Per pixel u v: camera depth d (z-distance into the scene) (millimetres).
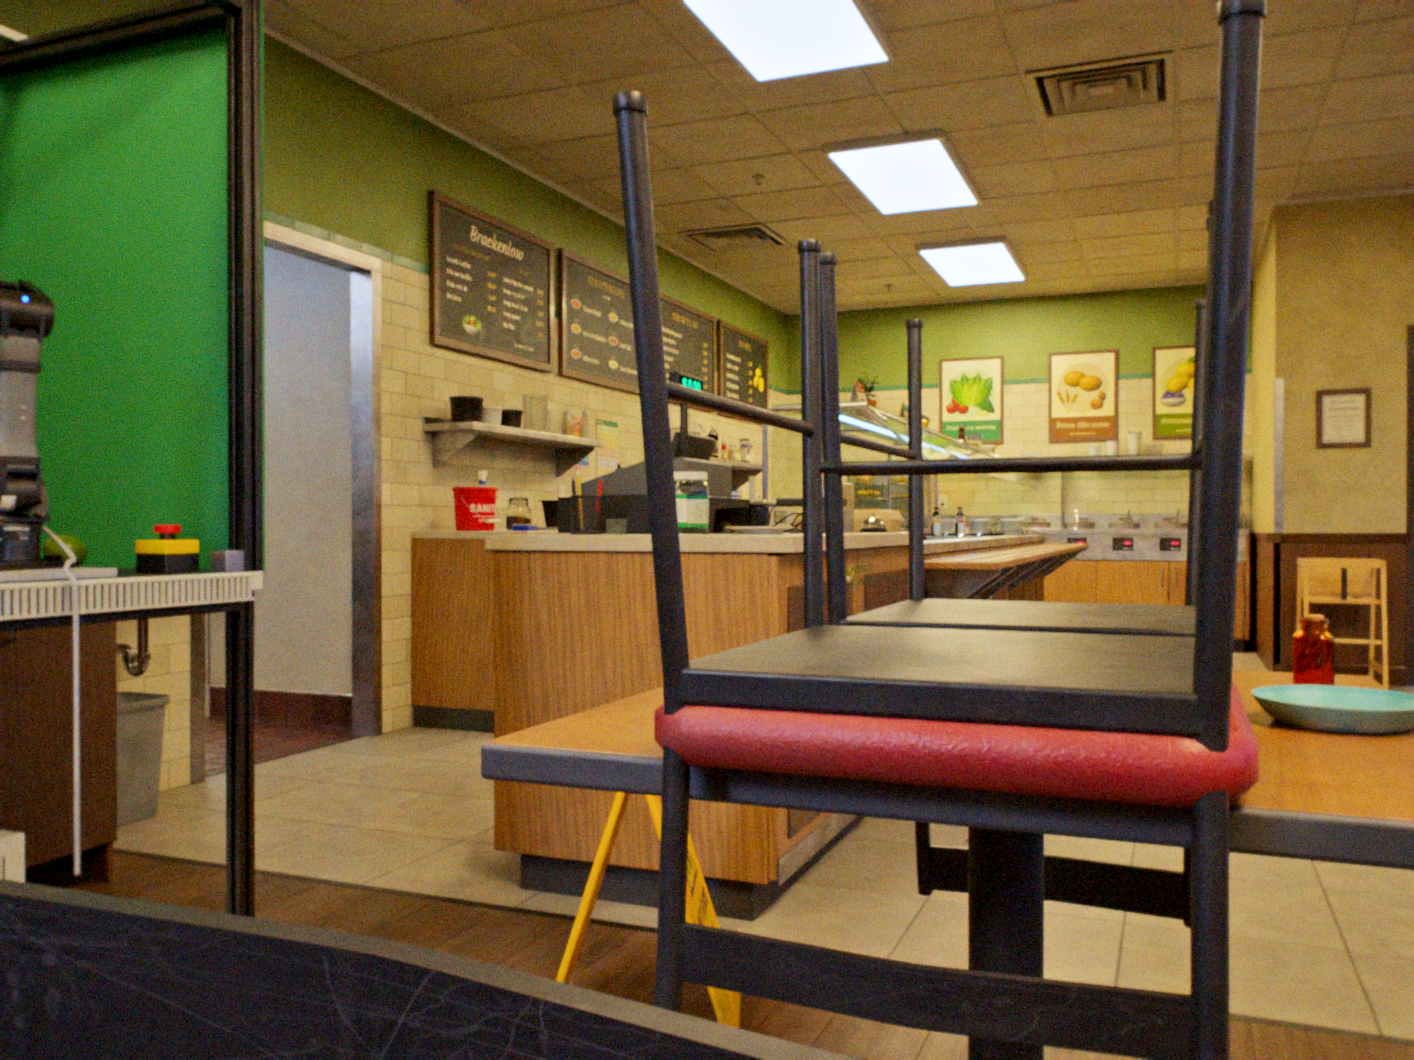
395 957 233
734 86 4975
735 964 799
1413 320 6490
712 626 2641
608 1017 205
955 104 5188
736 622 2619
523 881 2875
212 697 5449
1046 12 4259
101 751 2894
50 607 1567
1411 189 6488
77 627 1570
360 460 4975
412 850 3222
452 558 5121
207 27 1996
